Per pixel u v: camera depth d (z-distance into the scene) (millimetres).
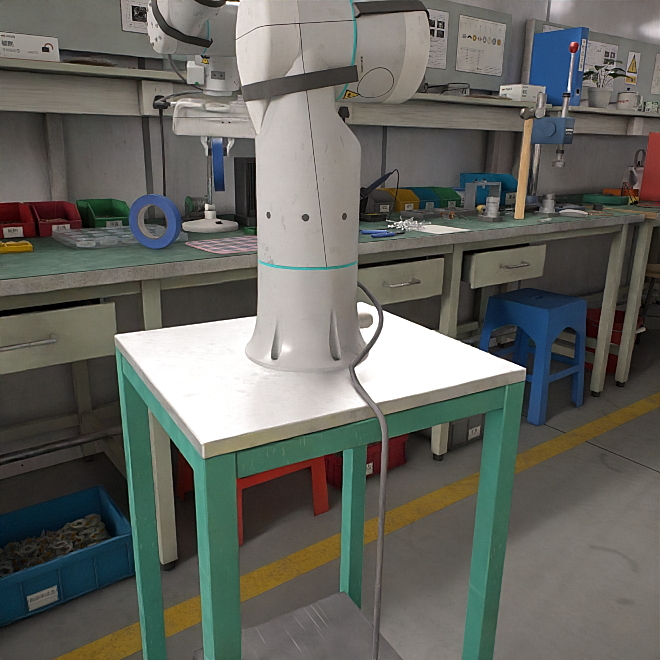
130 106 1682
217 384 683
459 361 769
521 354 2734
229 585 605
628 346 2692
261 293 748
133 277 1250
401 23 669
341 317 738
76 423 1984
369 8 653
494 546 808
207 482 562
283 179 682
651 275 2980
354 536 1142
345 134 684
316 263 705
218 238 1621
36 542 1549
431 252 1818
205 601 614
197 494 586
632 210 2553
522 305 2353
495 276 1983
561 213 2271
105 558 1454
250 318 941
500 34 2687
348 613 1061
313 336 726
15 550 1492
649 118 3264
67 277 1173
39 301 1199
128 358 786
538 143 2447
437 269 1812
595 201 2816
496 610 849
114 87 1646
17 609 1355
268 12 616
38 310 1561
